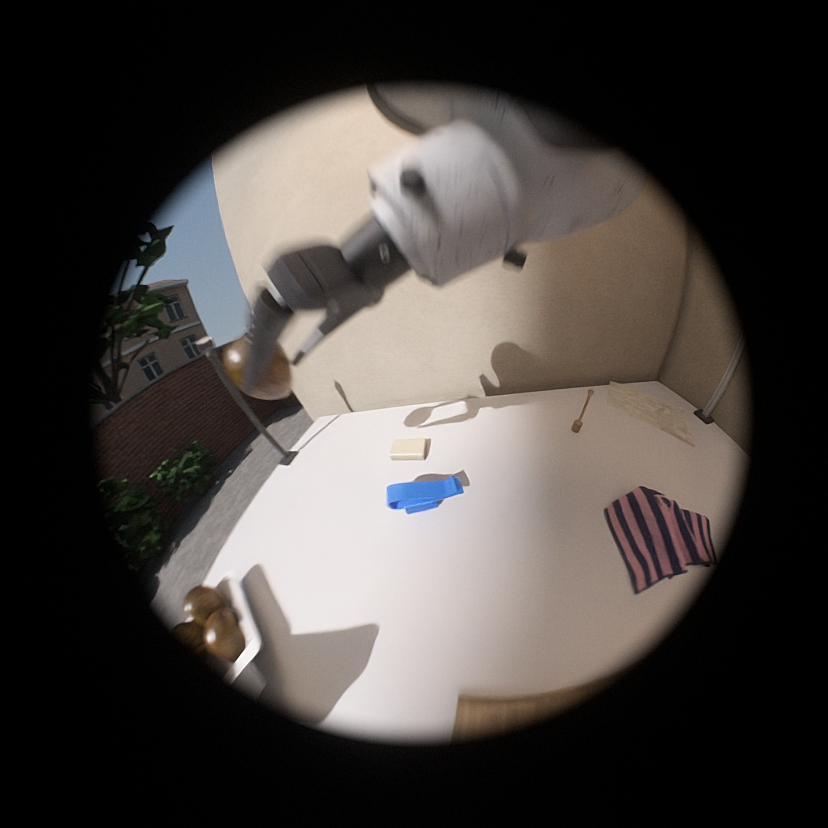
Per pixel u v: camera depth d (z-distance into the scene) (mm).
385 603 135
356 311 141
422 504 224
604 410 290
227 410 2359
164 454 973
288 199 178
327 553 200
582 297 270
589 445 240
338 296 70
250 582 136
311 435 530
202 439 1757
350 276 68
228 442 2320
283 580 153
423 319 404
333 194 192
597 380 393
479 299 348
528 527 178
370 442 424
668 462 122
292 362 174
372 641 92
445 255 60
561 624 66
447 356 460
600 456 212
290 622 97
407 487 220
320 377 574
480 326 390
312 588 149
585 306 281
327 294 62
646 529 83
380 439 425
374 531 228
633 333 261
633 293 198
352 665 63
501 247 59
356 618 117
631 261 150
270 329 60
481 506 227
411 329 426
